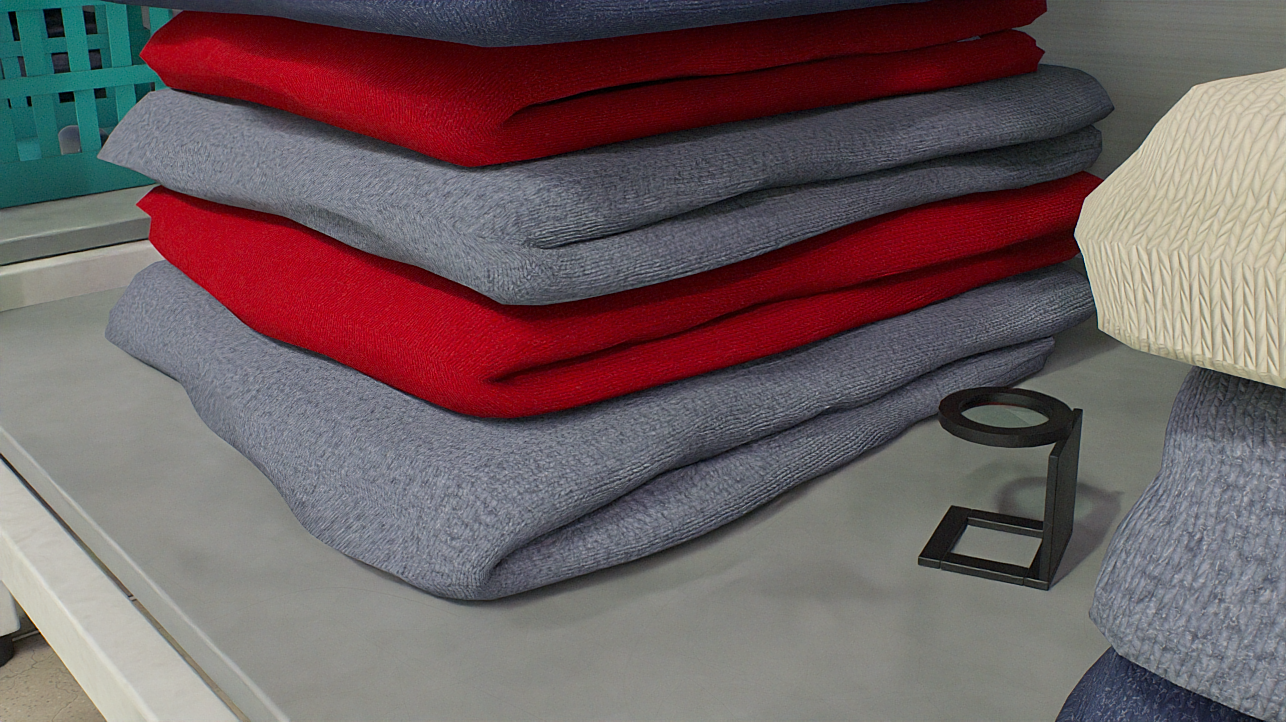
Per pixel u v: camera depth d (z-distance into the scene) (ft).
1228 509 0.580
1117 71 2.344
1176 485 0.608
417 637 1.219
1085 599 1.243
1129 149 2.363
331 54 1.428
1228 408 0.611
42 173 2.816
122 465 1.626
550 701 1.114
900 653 1.166
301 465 1.407
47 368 1.987
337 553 1.384
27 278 2.496
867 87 1.591
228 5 1.497
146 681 1.252
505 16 1.077
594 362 1.374
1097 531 1.372
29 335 2.149
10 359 2.034
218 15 1.764
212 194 1.748
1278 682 0.548
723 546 1.369
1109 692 0.680
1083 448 1.575
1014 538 1.364
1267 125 0.516
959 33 1.686
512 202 1.271
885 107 1.614
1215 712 0.639
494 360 1.287
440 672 1.162
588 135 1.351
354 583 1.321
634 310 1.377
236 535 1.432
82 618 1.369
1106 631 0.615
